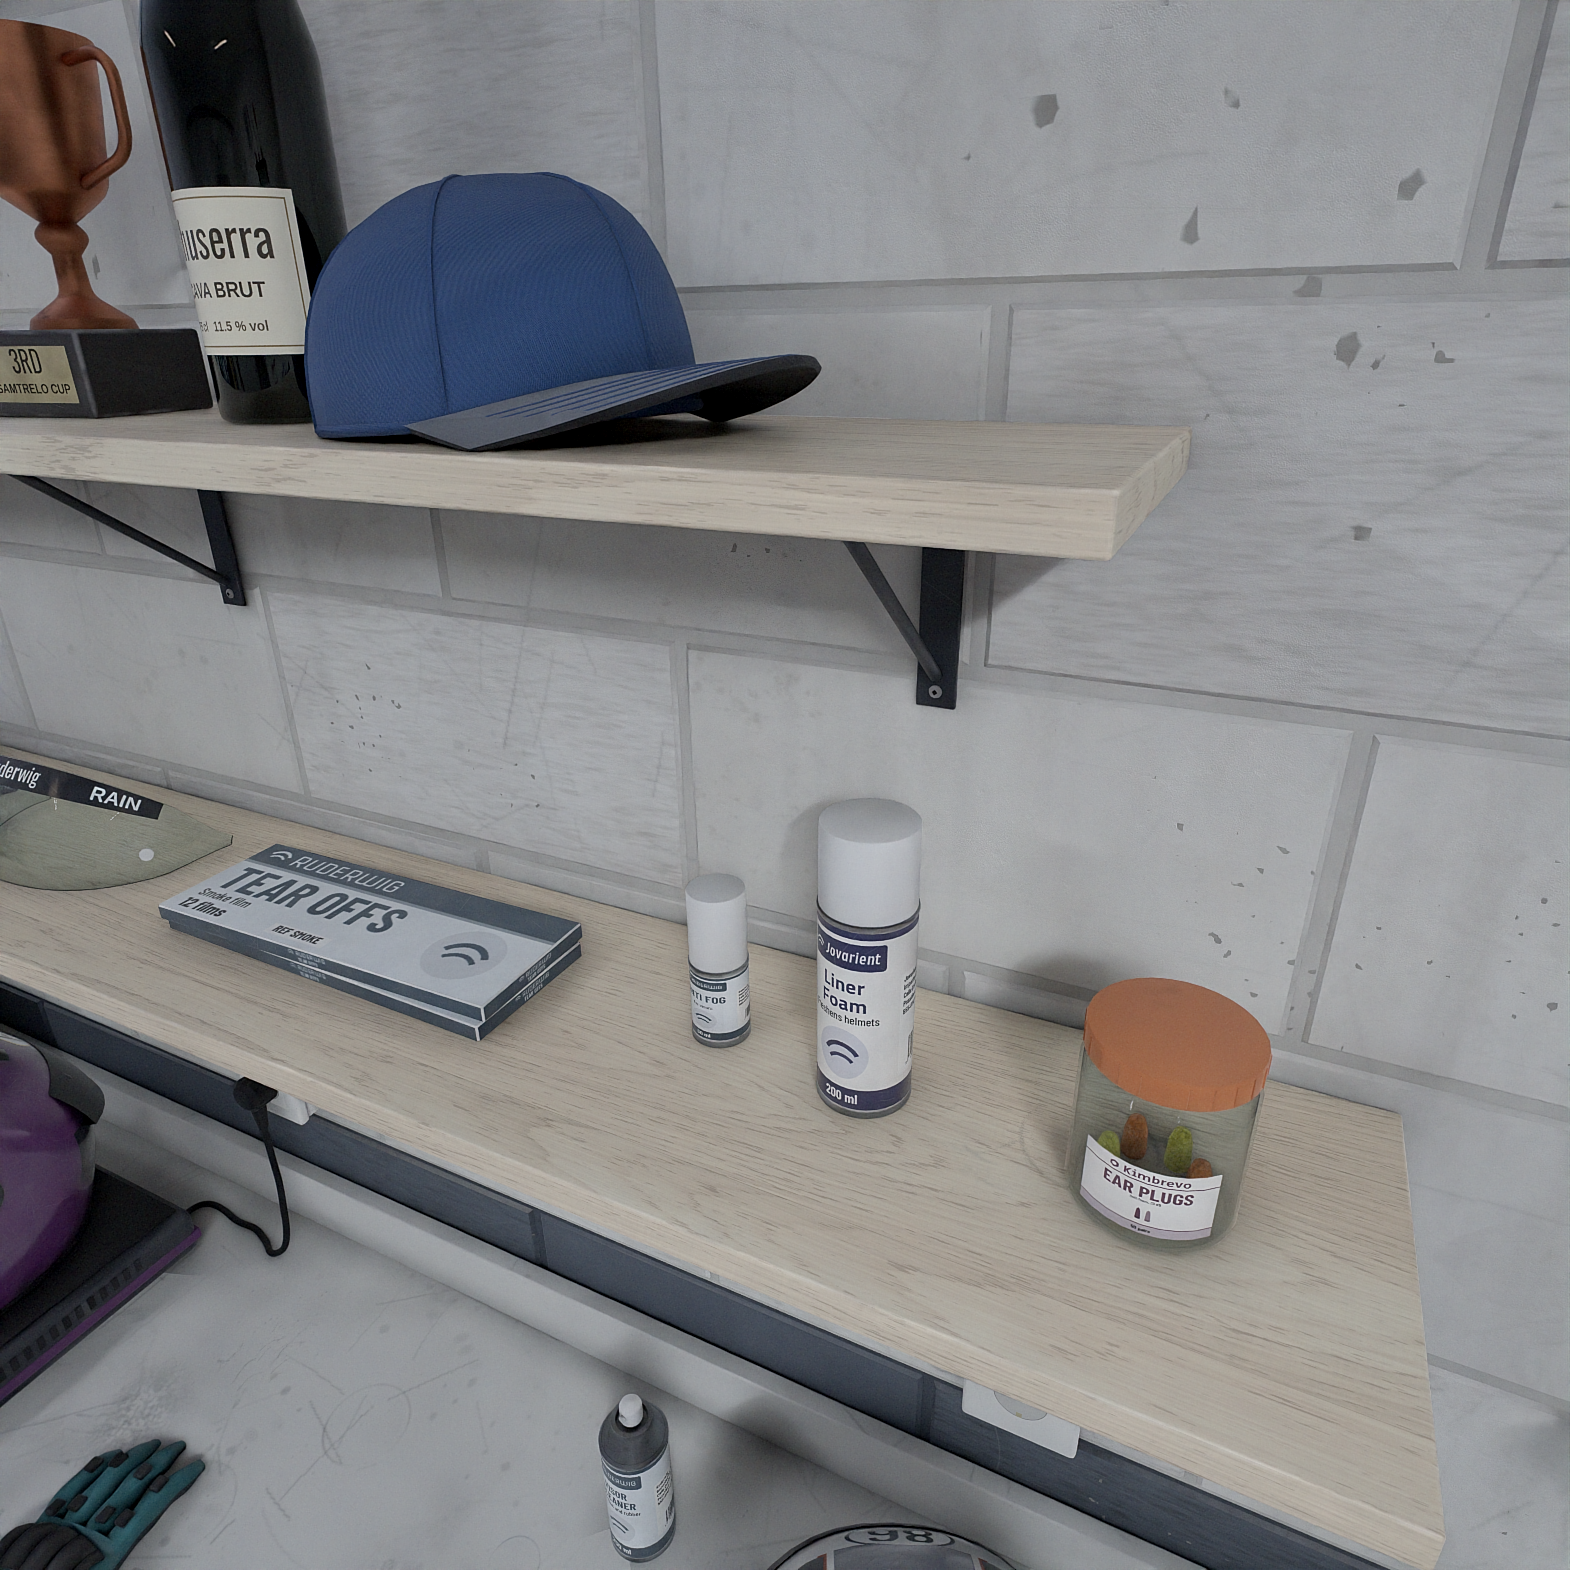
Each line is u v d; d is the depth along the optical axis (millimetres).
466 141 602
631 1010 658
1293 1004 577
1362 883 533
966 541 331
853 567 594
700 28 522
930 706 605
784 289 555
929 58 482
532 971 666
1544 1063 526
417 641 774
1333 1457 394
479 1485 886
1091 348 497
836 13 492
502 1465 901
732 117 531
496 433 415
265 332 536
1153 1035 472
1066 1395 424
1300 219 442
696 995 613
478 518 704
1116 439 436
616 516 386
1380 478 464
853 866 504
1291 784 531
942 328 524
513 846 811
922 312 525
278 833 897
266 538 805
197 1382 976
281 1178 1069
